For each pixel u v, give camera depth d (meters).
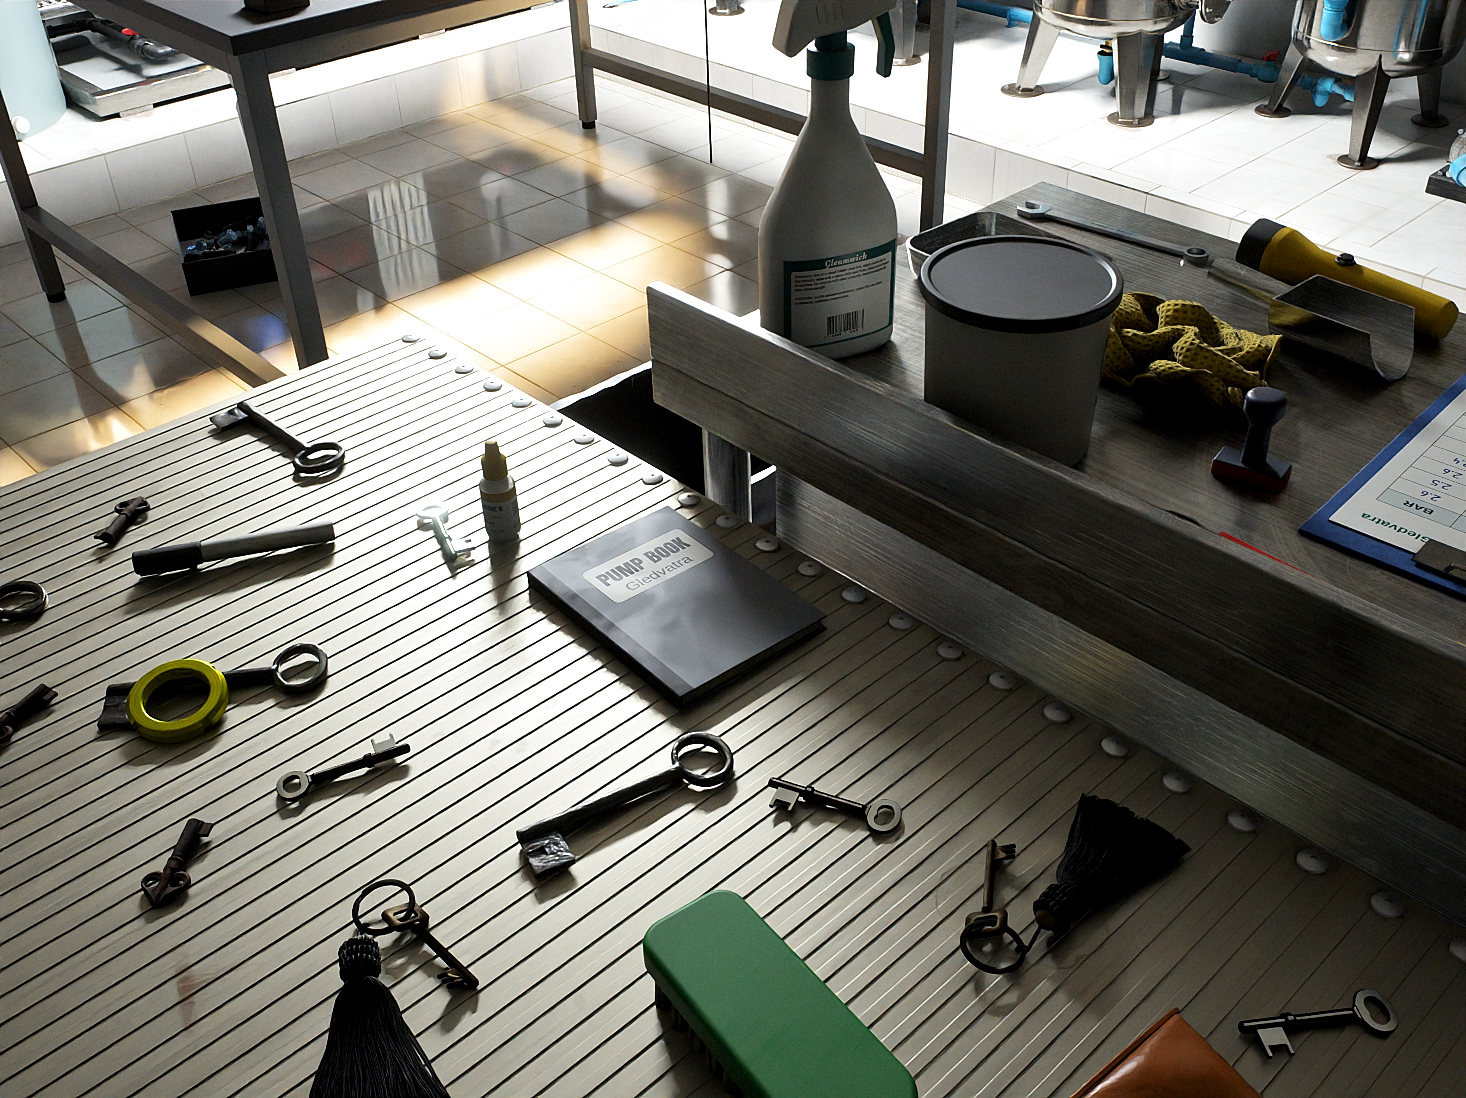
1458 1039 0.670
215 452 1.127
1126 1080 0.644
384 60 4.050
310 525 1.013
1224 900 0.740
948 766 0.824
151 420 2.732
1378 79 3.146
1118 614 0.846
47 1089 0.668
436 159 3.825
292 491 1.080
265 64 1.981
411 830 0.795
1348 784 0.863
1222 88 3.675
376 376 1.222
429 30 2.132
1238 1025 0.673
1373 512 0.892
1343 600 0.732
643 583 0.955
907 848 0.775
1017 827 0.786
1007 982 0.702
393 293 3.160
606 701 0.877
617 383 1.428
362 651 0.922
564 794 0.815
